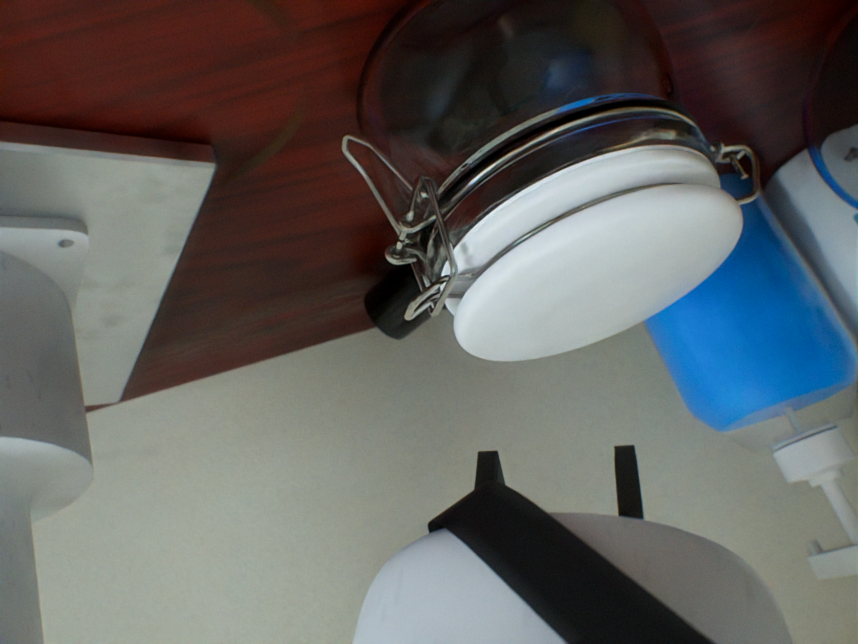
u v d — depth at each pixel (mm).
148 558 404
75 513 414
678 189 187
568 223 184
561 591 104
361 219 330
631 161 189
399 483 421
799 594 396
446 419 437
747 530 410
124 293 301
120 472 423
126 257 280
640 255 198
